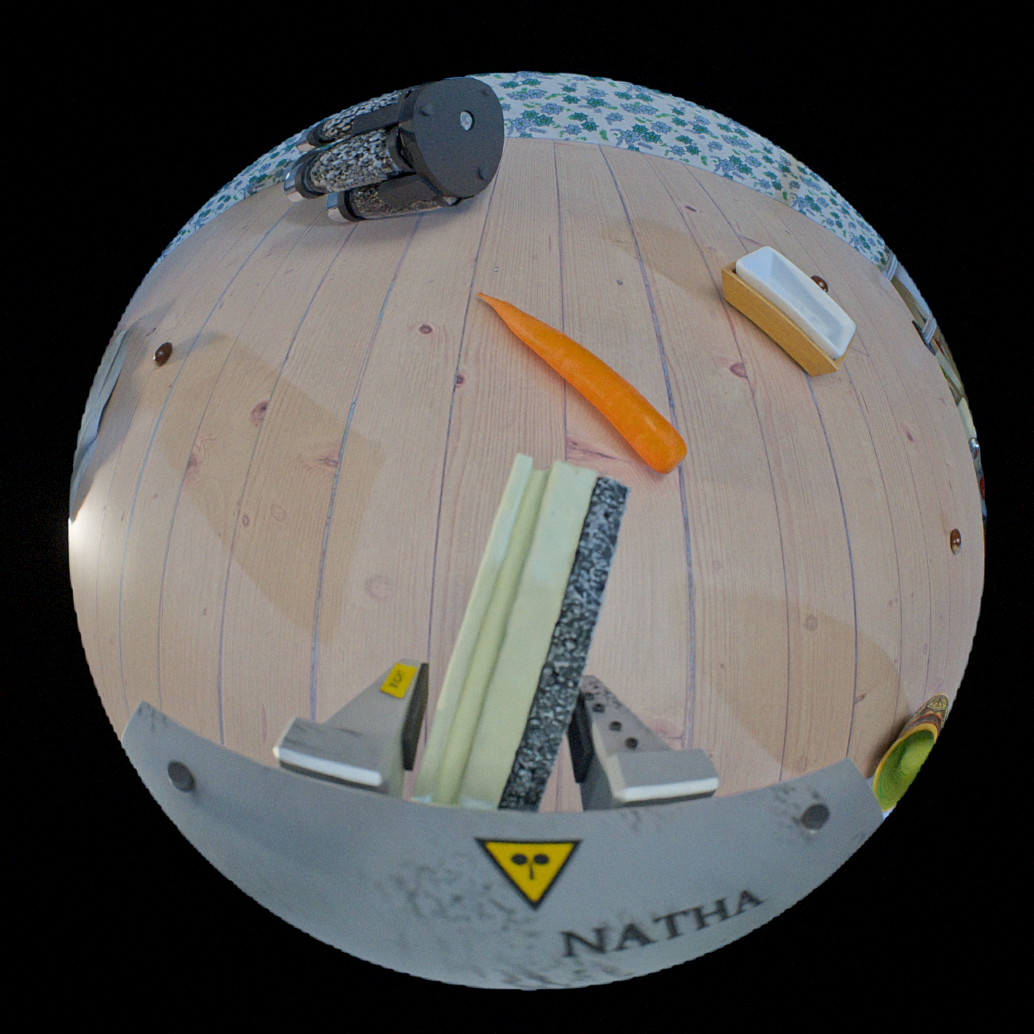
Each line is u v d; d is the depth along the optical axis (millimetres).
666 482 249
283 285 295
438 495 239
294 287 293
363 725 71
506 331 278
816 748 201
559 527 94
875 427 282
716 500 247
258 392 257
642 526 240
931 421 305
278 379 261
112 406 256
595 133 402
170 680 191
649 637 221
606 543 94
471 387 262
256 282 299
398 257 304
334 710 200
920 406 308
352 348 270
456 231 317
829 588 234
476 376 265
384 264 300
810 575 236
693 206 369
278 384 259
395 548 229
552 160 388
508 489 96
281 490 236
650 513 242
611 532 95
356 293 288
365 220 327
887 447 277
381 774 57
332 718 70
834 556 241
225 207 388
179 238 364
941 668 214
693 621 225
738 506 247
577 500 96
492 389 262
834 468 263
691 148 389
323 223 330
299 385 259
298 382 260
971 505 280
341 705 202
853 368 303
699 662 218
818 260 373
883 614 230
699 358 282
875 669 217
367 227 322
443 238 313
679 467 252
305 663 207
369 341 272
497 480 244
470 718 88
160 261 386
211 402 254
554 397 262
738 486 251
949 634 225
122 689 177
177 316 292
